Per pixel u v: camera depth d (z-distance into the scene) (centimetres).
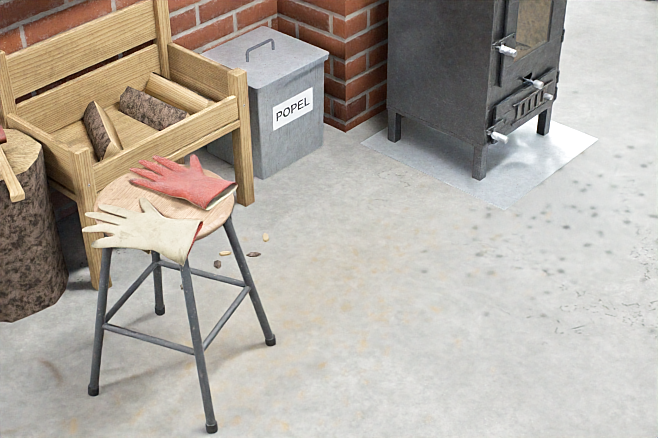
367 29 337.9
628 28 413.9
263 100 311.9
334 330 270.5
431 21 309.4
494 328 270.5
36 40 280.1
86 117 294.4
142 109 296.7
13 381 256.2
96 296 282.5
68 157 262.3
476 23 298.2
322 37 337.6
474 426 243.0
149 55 308.7
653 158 336.0
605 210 312.7
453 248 298.3
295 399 250.6
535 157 336.4
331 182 326.3
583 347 264.3
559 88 374.2
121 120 299.0
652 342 265.5
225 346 266.0
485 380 255.2
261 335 269.2
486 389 252.7
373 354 263.1
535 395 250.8
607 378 255.2
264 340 267.7
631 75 381.8
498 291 282.6
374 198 319.0
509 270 289.9
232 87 293.7
